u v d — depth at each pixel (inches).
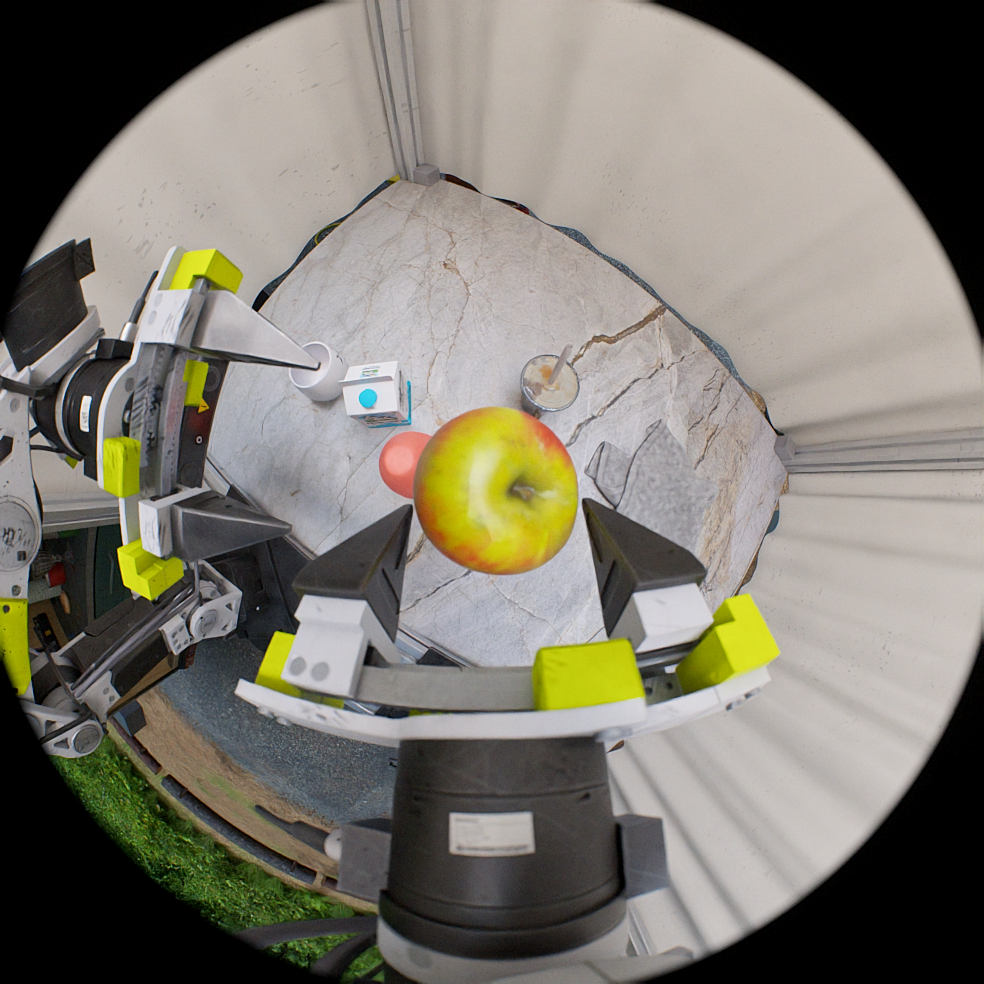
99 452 2.00
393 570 4.02
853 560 8.76
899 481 6.59
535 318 15.74
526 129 8.89
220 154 3.92
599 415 16.09
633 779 13.41
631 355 16.16
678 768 11.61
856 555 8.63
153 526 2.88
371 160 11.87
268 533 4.23
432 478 4.26
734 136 3.46
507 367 15.71
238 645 46.25
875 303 4.04
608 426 16.14
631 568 3.11
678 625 2.55
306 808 47.51
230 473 14.74
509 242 15.52
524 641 16.11
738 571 17.08
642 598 2.90
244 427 14.75
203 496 4.02
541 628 16.15
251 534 4.07
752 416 16.92
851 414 9.58
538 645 16.17
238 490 13.22
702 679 2.45
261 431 14.85
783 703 8.63
